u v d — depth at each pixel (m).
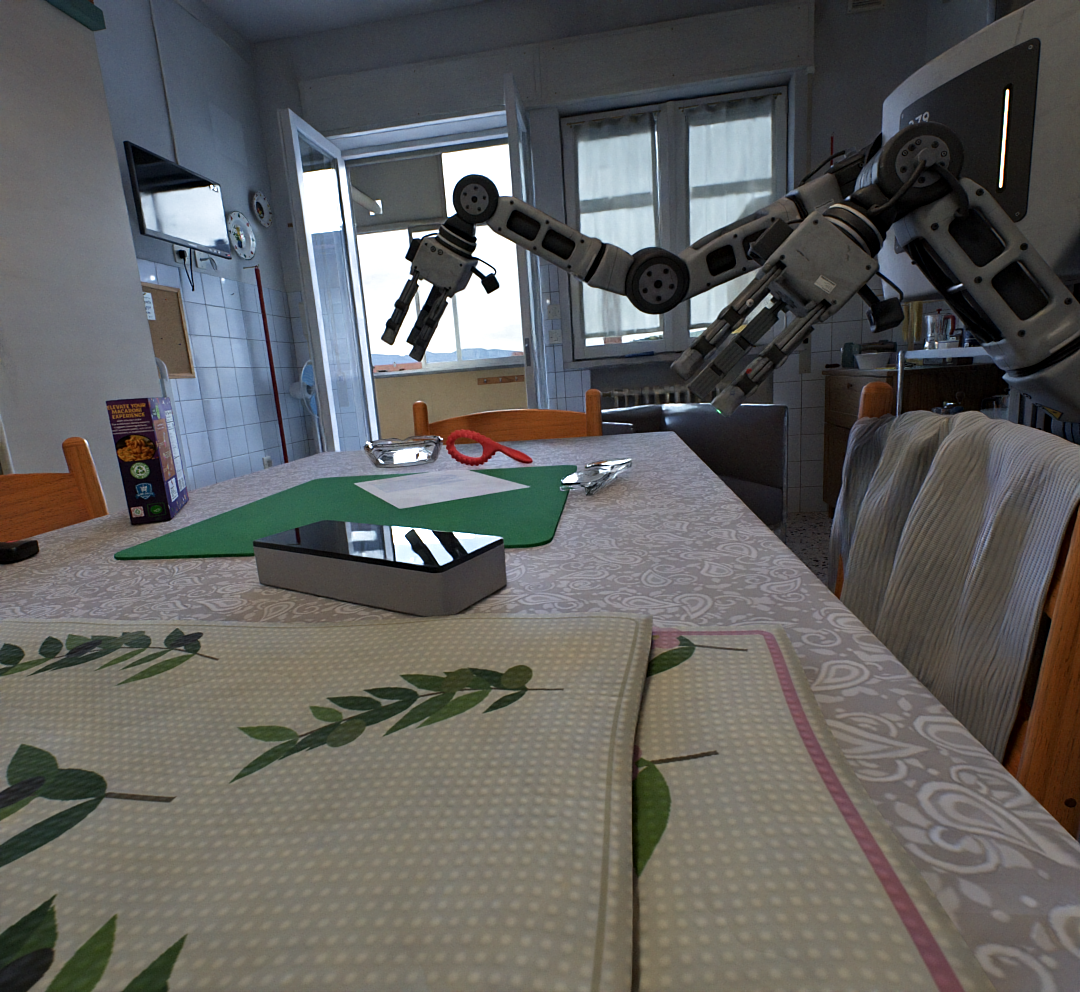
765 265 0.563
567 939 0.122
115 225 1.880
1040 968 0.119
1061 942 0.124
